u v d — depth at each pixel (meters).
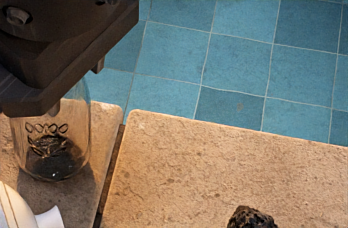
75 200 0.654
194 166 0.684
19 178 0.661
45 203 0.650
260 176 0.684
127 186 0.667
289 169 0.691
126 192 0.663
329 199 0.677
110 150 0.689
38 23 0.412
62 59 0.473
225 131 0.708
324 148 0.707
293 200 0.674
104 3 0.420
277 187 0.680
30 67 0.455
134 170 0.676
